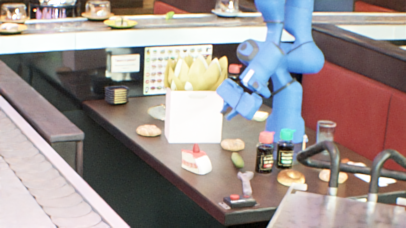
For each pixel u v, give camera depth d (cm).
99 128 404.8
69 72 388.5
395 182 309.8
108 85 398.2
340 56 403.9
